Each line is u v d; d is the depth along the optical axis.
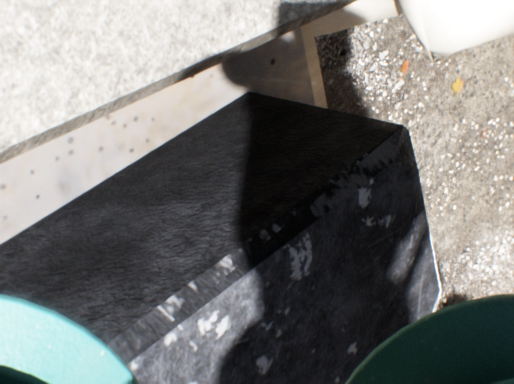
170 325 0.333
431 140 1.933
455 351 0.083
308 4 0.341
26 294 0.358
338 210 0.380
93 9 0.280
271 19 0.330
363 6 0.679
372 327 0.415
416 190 0.413
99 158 0.418
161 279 0.348
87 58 0.282
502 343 0.082
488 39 0.620
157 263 0.357
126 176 0.421
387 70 1.785
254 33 0.326
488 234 2.174
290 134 0.422
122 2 0.286
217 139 0.433
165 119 0.439
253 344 0.364
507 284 2.287
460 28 0.605
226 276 0.349
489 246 2.190
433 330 0.083
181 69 0.308
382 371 0.085
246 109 0.453
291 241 0.365
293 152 0.408
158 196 0.400
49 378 0.082
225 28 0.317
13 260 0.380
